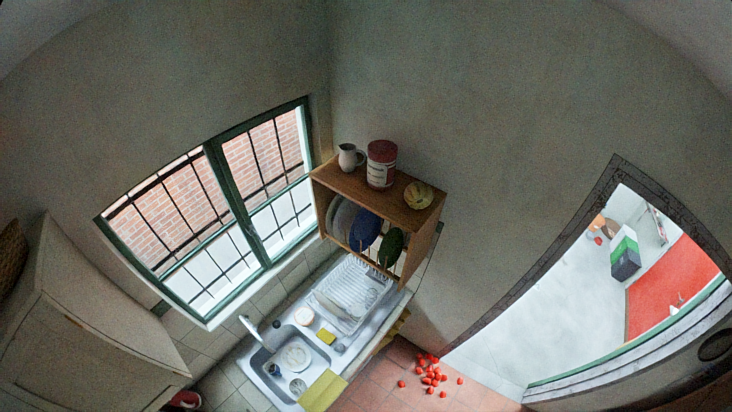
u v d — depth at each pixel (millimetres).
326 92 933
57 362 146
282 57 689
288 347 1303
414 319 1689
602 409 838
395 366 1864
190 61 462
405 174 935
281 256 1237
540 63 442
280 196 1045
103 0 158
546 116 509
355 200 832
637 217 2446
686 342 311
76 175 312
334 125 1050
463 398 1621
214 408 868
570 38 353
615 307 2012
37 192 211
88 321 247
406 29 605
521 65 478
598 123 417
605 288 2234
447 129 733
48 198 246
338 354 1169
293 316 1309
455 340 1493
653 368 471
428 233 908
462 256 1014
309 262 1433
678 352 342
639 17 170
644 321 1446
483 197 788
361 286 1467
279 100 774
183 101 505
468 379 1741
